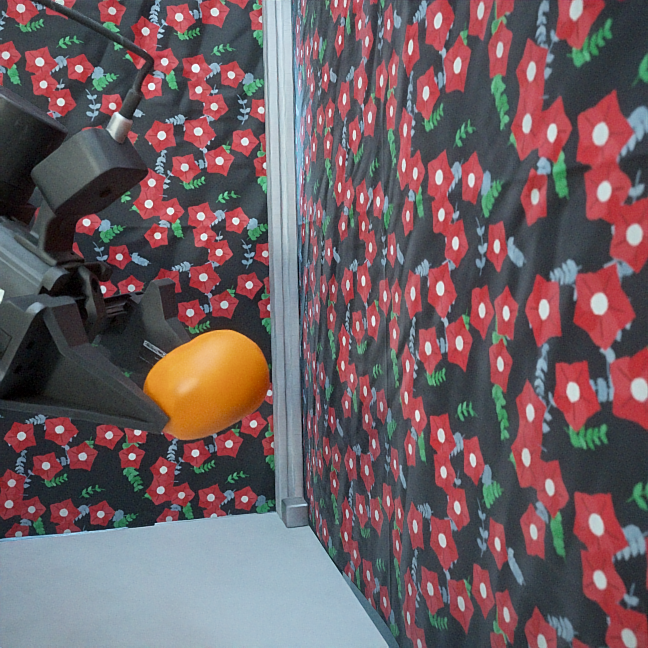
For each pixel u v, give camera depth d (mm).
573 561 345
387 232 586
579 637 344
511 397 400
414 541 543
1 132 400
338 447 740
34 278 398
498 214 407
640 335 299
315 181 779
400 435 571
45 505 857
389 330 592
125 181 408
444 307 482
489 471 433
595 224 320
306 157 824
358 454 686
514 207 387
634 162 297
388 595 625
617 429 313
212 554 793
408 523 556
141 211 858
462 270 458
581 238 329
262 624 640
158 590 710
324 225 750
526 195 374
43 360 375
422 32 491
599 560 328
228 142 875
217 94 868
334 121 706
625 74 299
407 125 524
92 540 840
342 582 718
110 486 870
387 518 619
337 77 693
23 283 397
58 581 734
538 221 363
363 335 658
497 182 407
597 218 318
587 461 332
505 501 412
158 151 857
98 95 834
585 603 338
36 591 713
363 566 687
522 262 381
